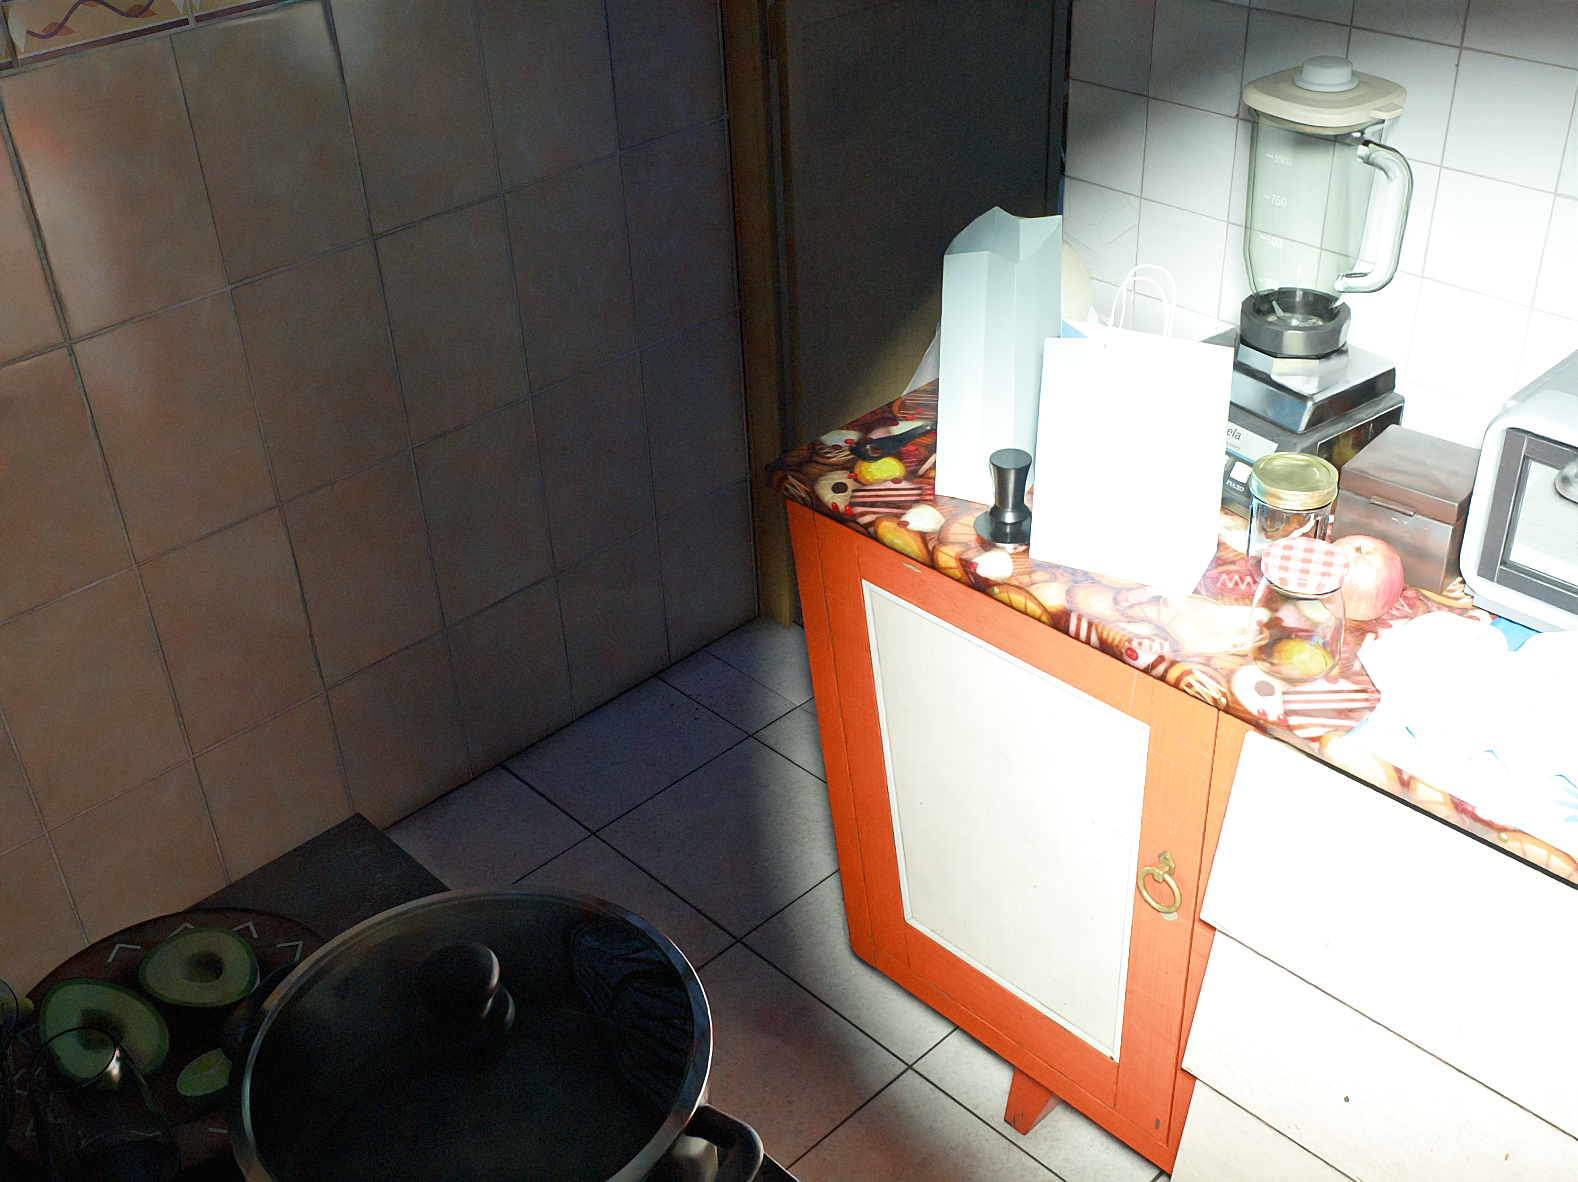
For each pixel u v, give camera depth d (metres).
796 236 2.576
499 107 2.233
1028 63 2.782
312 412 2.208
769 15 2.416
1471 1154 1.389
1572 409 1.332
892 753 1.811
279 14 1.977
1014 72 2.768
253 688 2.305
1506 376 1.643
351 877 1.218
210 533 2.171
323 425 2.227
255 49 1.973
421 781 2.584
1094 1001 1.732
